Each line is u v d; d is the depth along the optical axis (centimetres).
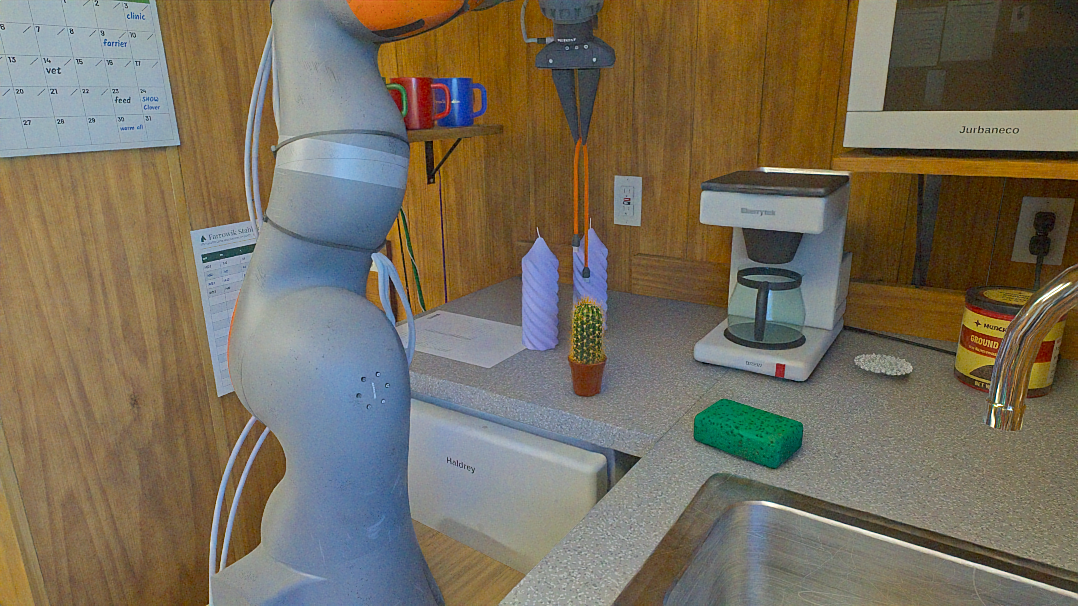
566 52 108.0
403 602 80.4
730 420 90.3
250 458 84.6
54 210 91.9
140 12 96.7
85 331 97.3
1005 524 74.9
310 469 70.0
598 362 106.7
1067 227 116.8
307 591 74.8
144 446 106.7
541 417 105.3
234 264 113.9
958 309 125.9
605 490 103.7
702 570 72.8
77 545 100.7
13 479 92.6
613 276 167.9
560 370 117.8
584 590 65.9
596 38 108.1
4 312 89.0
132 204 100.0
